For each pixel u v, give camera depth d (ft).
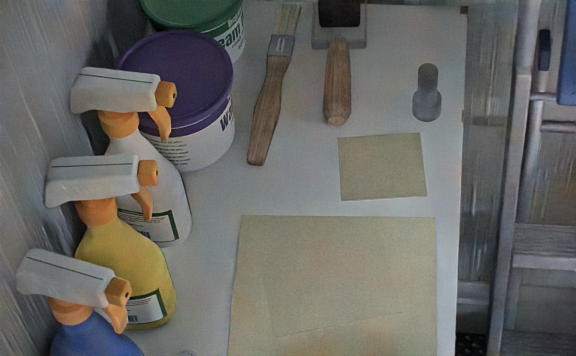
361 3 4.348
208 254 3.652
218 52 3.757
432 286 3.510
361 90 3.998
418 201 3.703
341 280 3.545
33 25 3.317
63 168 2.979
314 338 3.439
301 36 4.173
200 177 3.835
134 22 4.387
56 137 3.566
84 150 3.850
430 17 4.174
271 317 3.489
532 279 5.781
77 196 3.015
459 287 5.866
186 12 3.909
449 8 4.192
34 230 3.413
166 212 3.510
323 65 4.081
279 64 4.049
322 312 3.484
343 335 3.437
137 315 3.426
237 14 3.969
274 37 4.119
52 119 3.522
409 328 3.432
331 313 3.480
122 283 2.756
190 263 3.638
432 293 3.495
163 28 3.894
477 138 4.920
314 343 3.429
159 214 3.511
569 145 4.882
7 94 3.149
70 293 2.791
